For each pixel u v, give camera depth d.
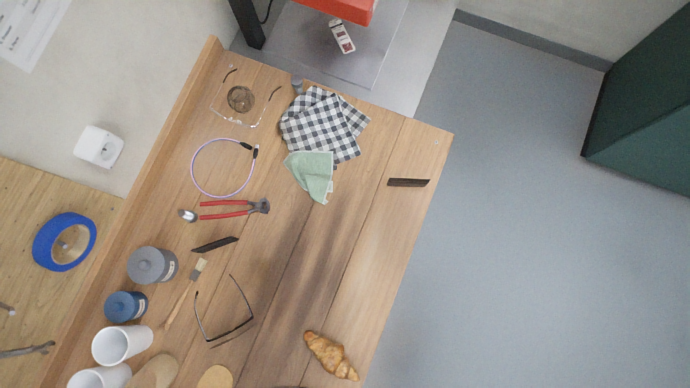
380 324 0.987
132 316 0.934
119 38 0.782
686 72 1.397
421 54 1.188
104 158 0.821
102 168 0.873
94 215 0.877
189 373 0.967
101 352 0.879
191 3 0.953
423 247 1.918
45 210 0.743
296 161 1.052
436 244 1.920
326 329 0.985
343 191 1.050
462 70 2.089
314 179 1.036
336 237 1.027
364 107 1.093
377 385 1.803
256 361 0.972
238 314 0.992
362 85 1.157
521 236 1.926
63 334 0.927
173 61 0.969
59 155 0.749
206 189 1.052
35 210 0.721
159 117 0.999
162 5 0.862
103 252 0.962
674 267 1.897
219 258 1.018
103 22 0.732
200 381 0.955
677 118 1.399
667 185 1.849
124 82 0.839
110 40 0.763
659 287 1.880
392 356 1.826
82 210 0.835
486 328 1.848
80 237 0.811
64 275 0.857
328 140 1.056
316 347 0.944
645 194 1.963
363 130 1.081
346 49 1.162
